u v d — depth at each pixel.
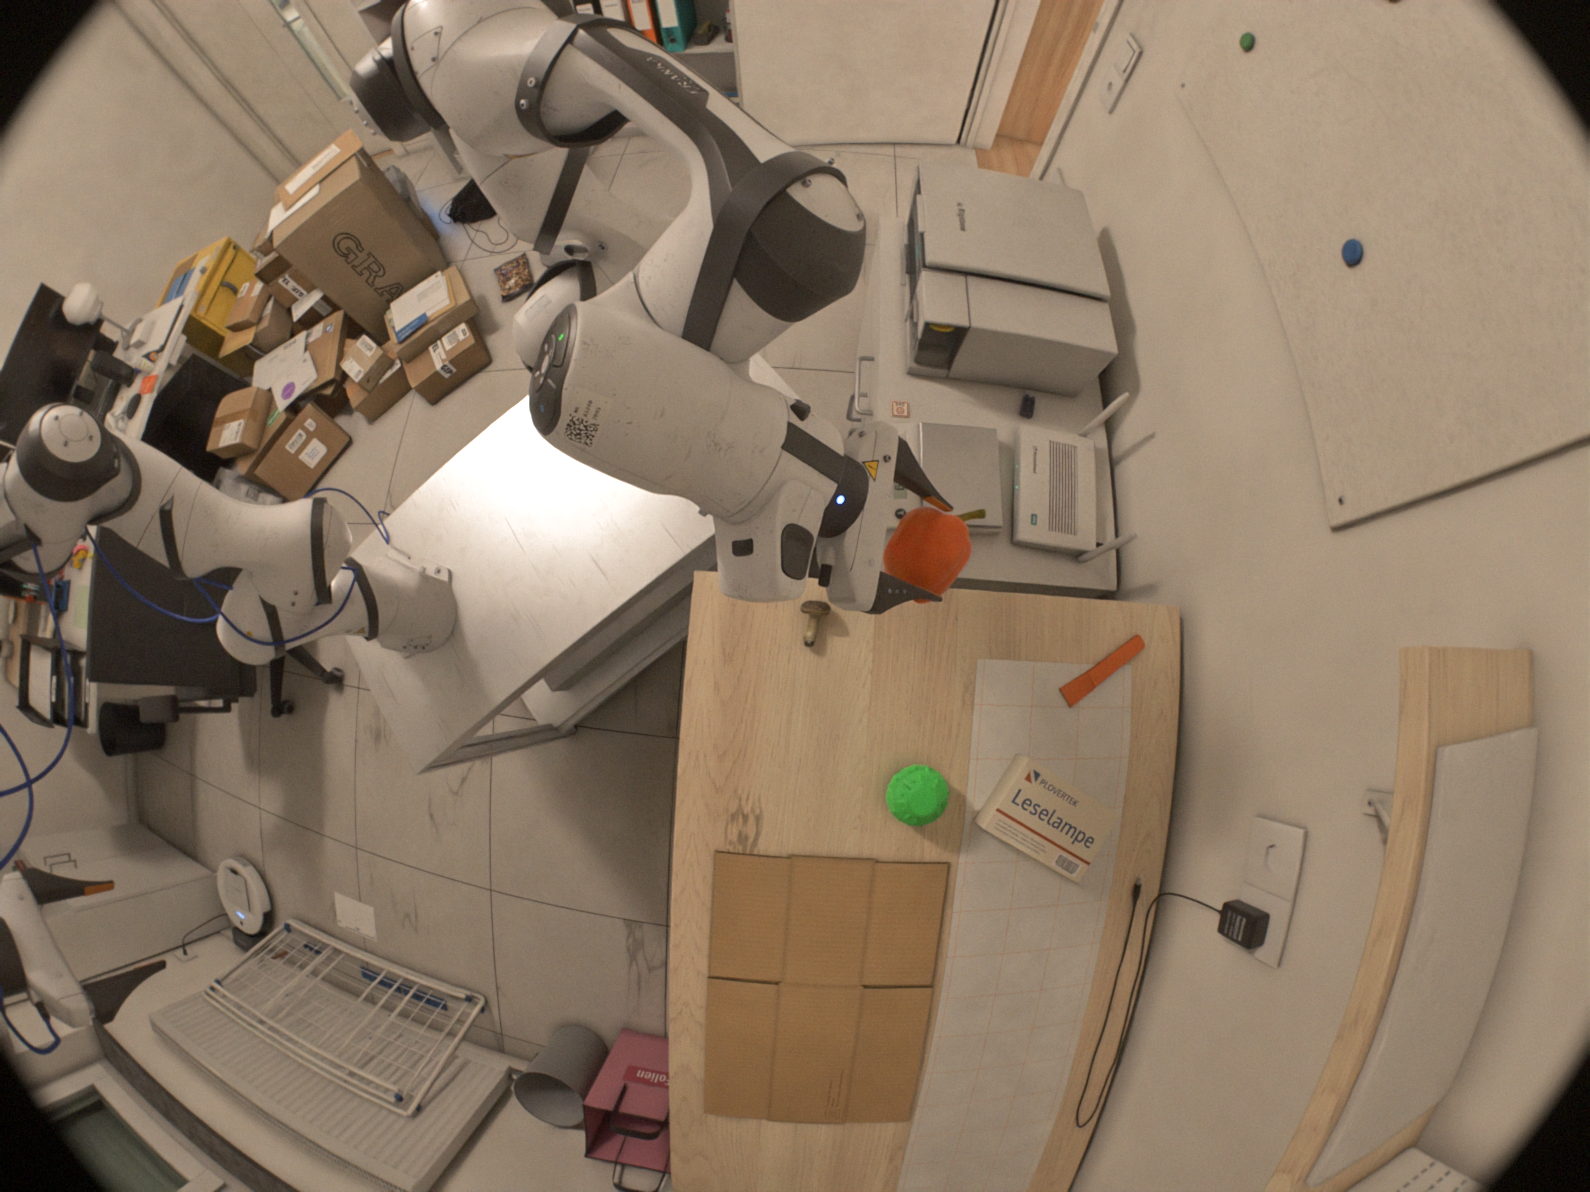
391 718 0.818
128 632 0.708
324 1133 0.643
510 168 0.397
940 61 1.444
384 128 0.281
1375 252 0.294
